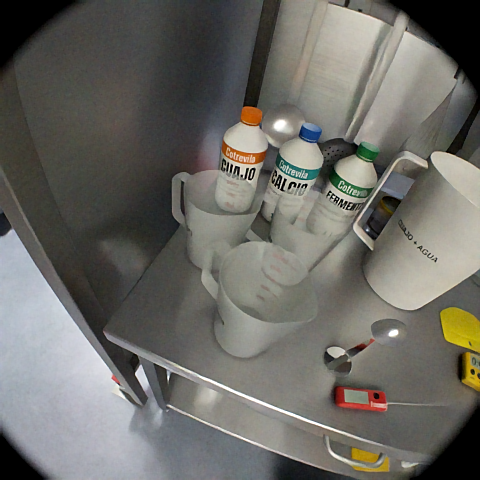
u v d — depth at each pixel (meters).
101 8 0.235
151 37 0.337
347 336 0.436
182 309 0.419
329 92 0.599
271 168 0.831
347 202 0.498
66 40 0.219
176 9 0.356
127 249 0.523
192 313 0.418
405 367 0.412
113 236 0.456
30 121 0.226
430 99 0.521
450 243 0.353
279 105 0.561
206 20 0.453
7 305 1.214
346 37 0.505
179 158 0.599
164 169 0.548
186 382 0.975
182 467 0.933
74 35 0.225
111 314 0.556
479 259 0.346
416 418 0.355
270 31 0.479
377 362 0.411
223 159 0.514
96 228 0.400
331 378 0.384
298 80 0.510
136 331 0.383
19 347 1.100
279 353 0.398
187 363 0.366
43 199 0.241
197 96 0.560
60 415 0.965
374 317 0.470
